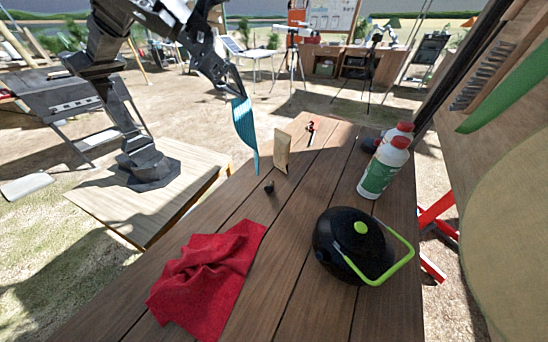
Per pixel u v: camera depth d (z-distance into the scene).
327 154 0.719
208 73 0.228
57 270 1.121
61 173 1.836
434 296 1.003
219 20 5.788
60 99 1.493
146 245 0.488
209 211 0.508
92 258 1.176
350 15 4.024
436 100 0.550
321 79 4.641
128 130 0.548
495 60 0.300
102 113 3.024
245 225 0.461
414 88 3.991
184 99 3.534
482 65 0.317
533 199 0.167
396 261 0.400
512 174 0.198
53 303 0.990
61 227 1.355
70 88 1.518
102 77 0.437
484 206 0.214
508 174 0.203
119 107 0.499
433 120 0.616
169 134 2.451
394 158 0.421
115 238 1.283
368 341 0.301
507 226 0.179
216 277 0.372
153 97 3.639
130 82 4.538
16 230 1.338
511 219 0.178
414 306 0.337
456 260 1.151
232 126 2.623
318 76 4.772
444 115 0.546
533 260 0.148
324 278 0.375
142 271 0.388
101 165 1.934
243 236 0.432
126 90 1.865
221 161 0.765
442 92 0.533
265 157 0.706
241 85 0.308
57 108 1.495
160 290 0.318
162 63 5.866
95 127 2.627
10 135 2.459
